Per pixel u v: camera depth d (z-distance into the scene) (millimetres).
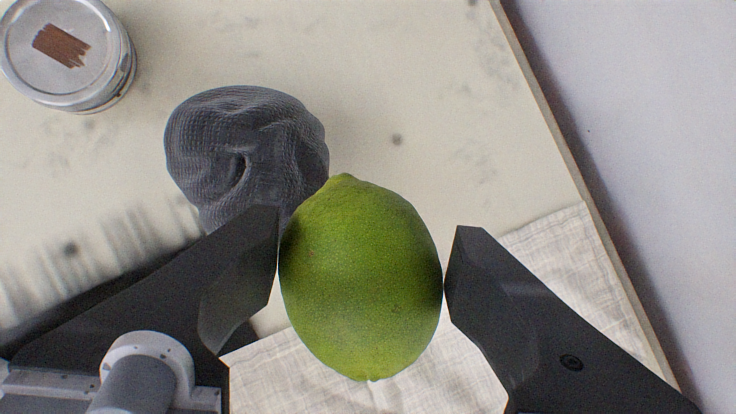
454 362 380
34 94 317
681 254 383
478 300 157
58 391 98
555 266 391
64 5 321
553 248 391
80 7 322
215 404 99
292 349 366
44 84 318
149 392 88
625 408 110
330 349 163
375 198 169
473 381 381
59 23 320
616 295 396
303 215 170
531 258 389
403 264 160
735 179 306
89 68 322
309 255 162
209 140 288
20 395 98
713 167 318
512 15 450
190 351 110
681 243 378
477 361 382
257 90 320
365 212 164
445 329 380
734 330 366
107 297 353
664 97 330
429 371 377
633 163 388
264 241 152
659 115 341
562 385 114
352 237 159
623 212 428
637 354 397
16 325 346
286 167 286
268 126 288
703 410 448
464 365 380
